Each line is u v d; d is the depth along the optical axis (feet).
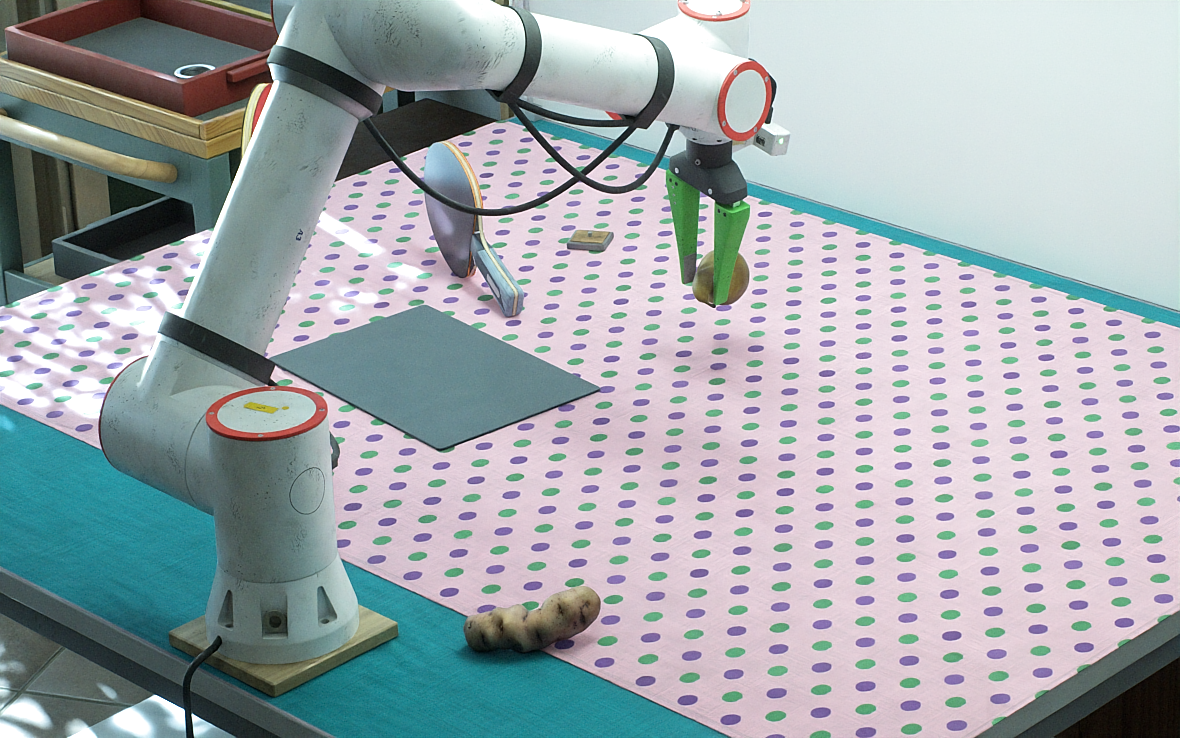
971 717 9.984
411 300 13.136
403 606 10.787
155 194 21.673
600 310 12.965
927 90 13.338
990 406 12.005
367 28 10.463
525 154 14.610
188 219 16.750
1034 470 11.510
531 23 10.602
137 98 15.217
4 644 16.424
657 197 14.063
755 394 12.183
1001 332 12.611
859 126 13.659
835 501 11.351
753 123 11.382
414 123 17.231
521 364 12.489
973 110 13.193
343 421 12.113
